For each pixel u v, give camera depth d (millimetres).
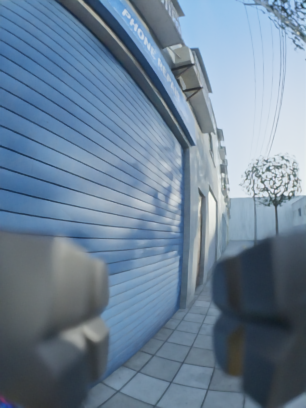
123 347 1116
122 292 1212
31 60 512
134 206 1422
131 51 1180
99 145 1059
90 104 954
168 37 1801
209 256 5487
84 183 937
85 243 924
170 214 2169
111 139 1163
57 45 620
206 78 4150
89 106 944
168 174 2160
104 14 741
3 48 339
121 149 1275
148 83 1520
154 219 1750
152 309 1629
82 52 811
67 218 823
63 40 645
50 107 689
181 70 2317
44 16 440
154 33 1735
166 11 1311
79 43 769
